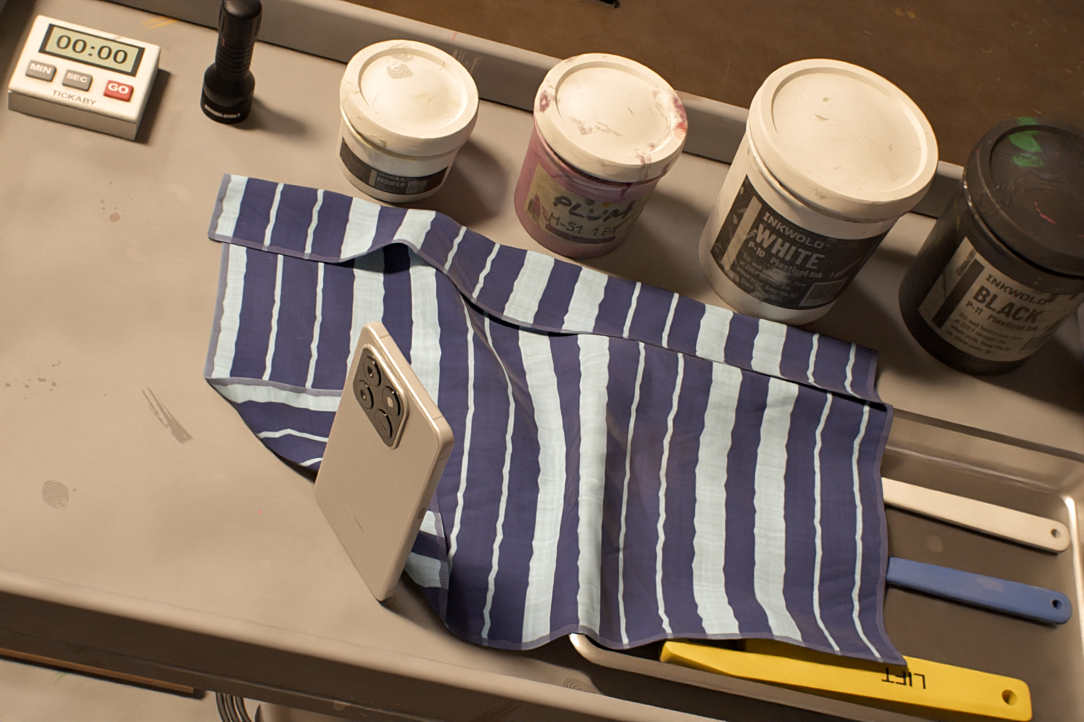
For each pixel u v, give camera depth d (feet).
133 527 2.982
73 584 2.736
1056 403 3.720
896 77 8.313
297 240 3.425
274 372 3.236
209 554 2.990
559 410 3.341
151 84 3.542
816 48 8.282
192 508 3.032
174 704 5.019
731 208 3.499
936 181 3.858
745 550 3.250
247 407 3.132
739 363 3.511
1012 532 3.439
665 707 3.049
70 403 3.090
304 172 3.544
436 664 2.816
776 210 3.379
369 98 3.423
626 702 2.868
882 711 3.051
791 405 3.423
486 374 3.293
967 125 8.244
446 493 3.181
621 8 8.082
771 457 3.380
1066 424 3.692
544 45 7.800
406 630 3.004
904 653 3.239
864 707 3.046
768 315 3.607
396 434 2.714
